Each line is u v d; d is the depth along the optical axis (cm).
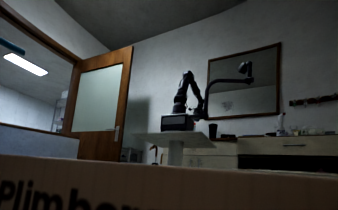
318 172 110.6
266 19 204.1
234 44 217.0
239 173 5.5
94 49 297.8
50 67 399.3
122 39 296.7
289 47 187.8
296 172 114.9
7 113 530.6
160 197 6.2
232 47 217.6
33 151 140.0
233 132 200.9
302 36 184.9
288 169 168.6
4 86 526.7
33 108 586.7
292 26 190.8
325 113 164.8
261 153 143.6
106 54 245.4
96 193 7.0
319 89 170.0
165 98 253.5
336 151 123.0
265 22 203.9
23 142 137.1
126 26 269.3
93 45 296.0
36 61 382.4
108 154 214.7
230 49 218.5
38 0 232.8
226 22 227.0
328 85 168.0
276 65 188.8
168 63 261.1
